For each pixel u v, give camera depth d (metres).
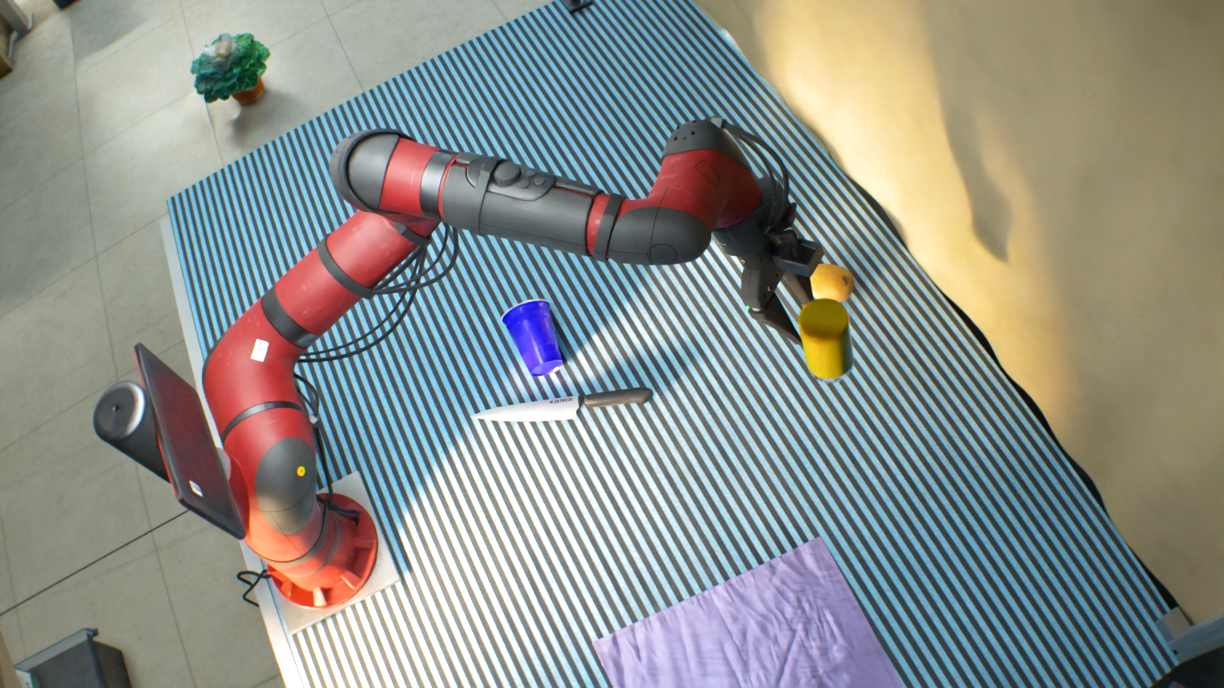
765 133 1.844
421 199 1.093
